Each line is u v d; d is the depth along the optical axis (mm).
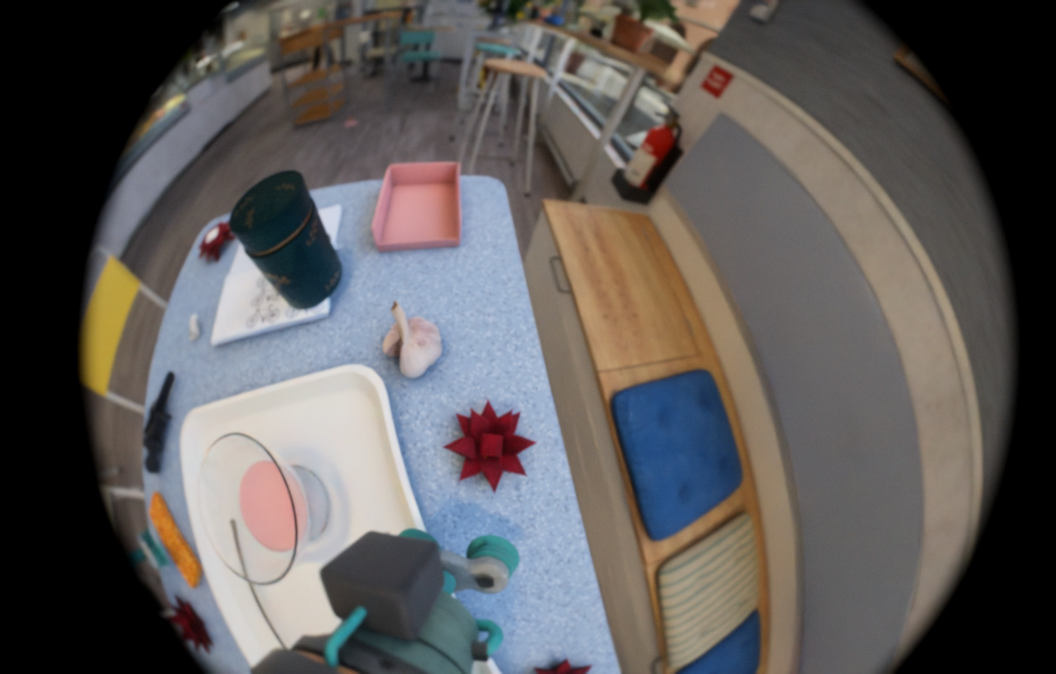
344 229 286
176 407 120
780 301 559
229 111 951
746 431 709
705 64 554
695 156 712
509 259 338
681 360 752
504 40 1378
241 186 955
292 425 186
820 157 372
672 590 440
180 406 125
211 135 863
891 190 224
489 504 222
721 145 611
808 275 474
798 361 523
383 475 201
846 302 389
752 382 689
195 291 172
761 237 579
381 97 1791
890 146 175
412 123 1640
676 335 786
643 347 727
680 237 894
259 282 209
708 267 802
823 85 253
